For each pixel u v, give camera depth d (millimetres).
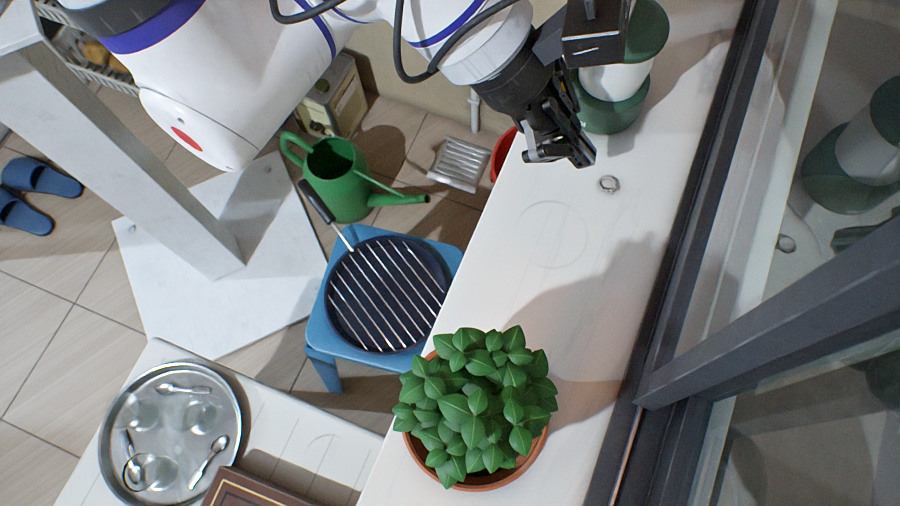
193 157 1793
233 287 1637
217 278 1641
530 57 513
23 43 757
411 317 1155
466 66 496
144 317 1619
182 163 1788
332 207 1604
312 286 1630
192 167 1782
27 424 1548
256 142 498
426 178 1740
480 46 479
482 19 449
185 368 1091
